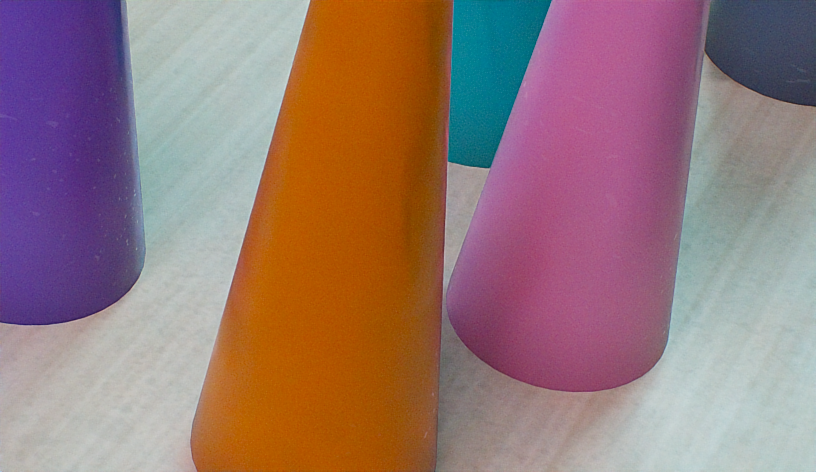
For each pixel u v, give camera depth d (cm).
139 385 67.8
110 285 69.9
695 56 64.7
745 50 84.0
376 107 56.1
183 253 72.8
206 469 64.8
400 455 63.4
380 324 60.0
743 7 83.6
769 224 78.3
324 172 57.3
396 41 55.1
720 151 81.2
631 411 70.0
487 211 69.2
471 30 75.6
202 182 75.7
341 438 62.0
